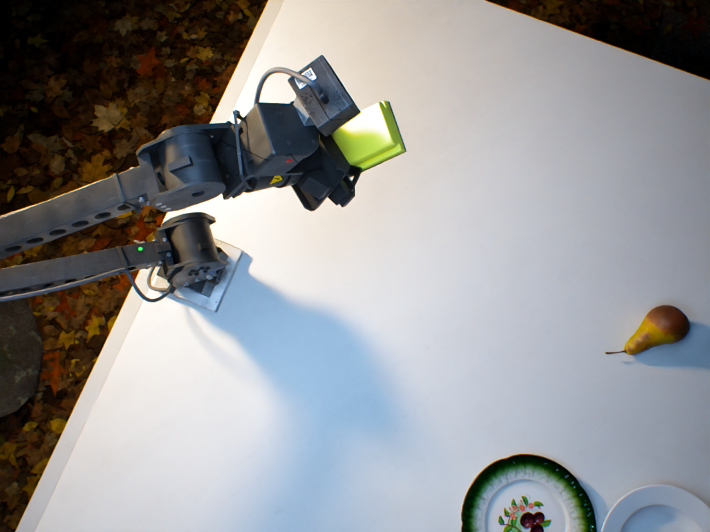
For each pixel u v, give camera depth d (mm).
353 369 1032
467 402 1023
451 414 1019
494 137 1124
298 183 706
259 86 638
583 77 1151
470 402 1023
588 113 1136
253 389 1024
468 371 1034
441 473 999
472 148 1119
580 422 1018
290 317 1050
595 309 1059
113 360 1034
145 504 984
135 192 605
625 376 1035
